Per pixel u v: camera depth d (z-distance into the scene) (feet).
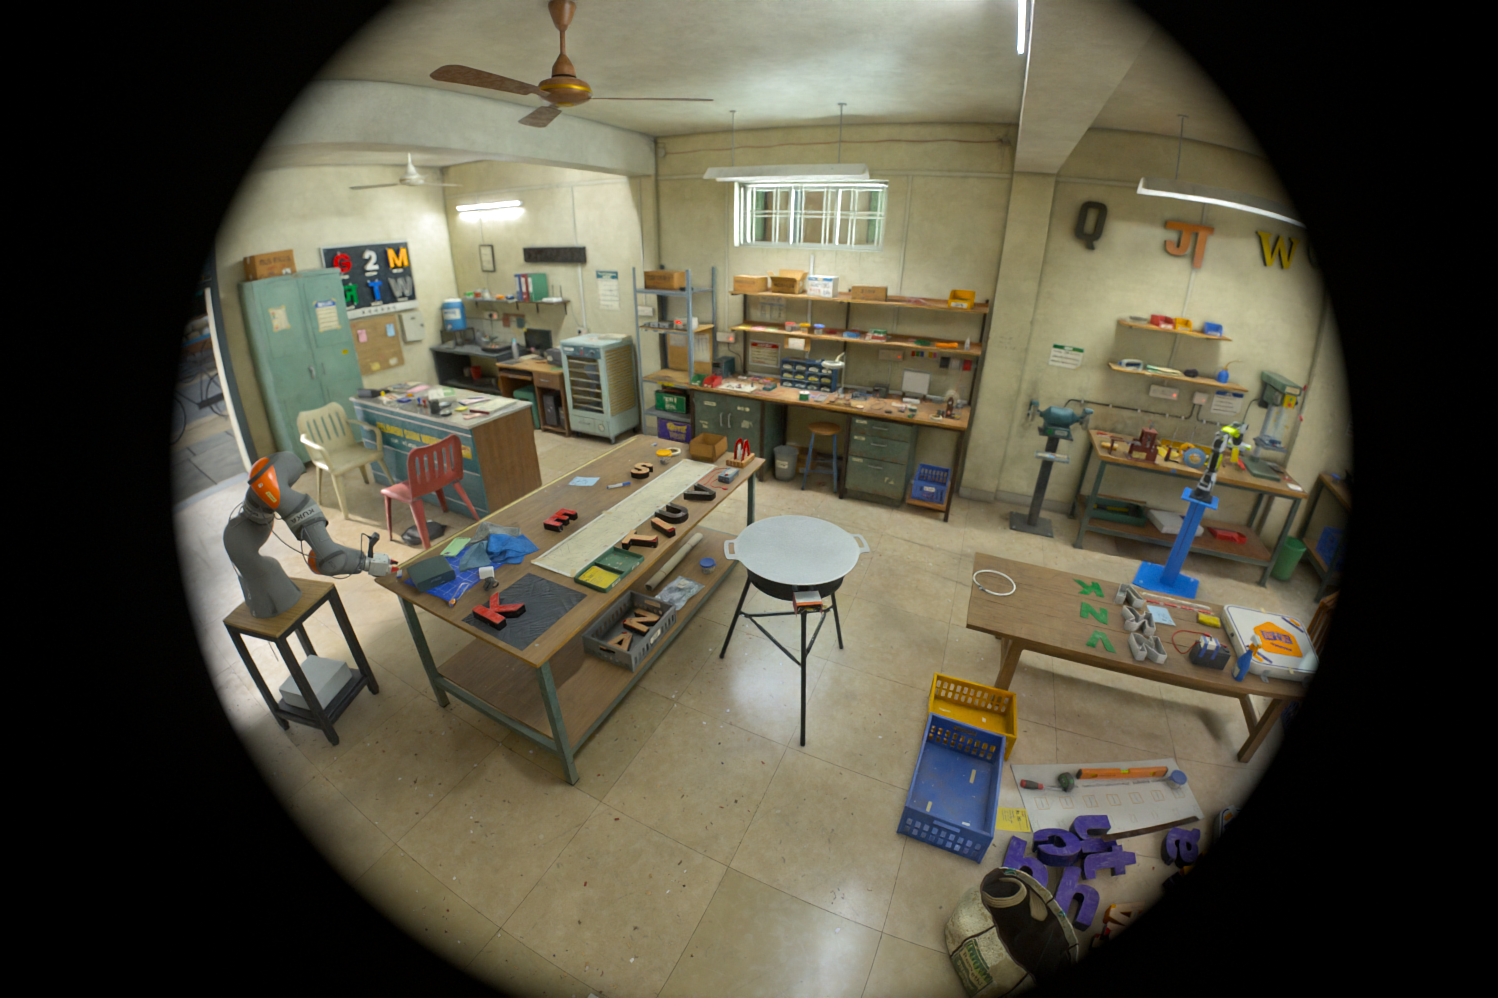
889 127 12.626
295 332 14.427
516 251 19.123
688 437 17.554
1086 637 7.411
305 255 15.366
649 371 18.257
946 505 13.639
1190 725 7.561
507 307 20.359
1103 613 7.896
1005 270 12.566
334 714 6.934
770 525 8.220
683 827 6.343
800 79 9.265
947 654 9.337
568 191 17.214
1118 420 12.901
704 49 7.710
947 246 13.154
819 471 15.118
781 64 8.417
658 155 15.432
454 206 19.637
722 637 9.660
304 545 11.754
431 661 7.502
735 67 8.631
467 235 19.892
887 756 7.390
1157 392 12.154
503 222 18.881
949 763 7.238
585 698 7.417
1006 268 12.540
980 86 8.880
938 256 13.337
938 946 4.982
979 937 4.599
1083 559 12.207
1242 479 10.476
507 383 19.607
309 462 16.304
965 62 7.681
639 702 8.218
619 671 7.935
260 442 15.194
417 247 19.169
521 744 7.345
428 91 8.721
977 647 9.498
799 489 15.411
